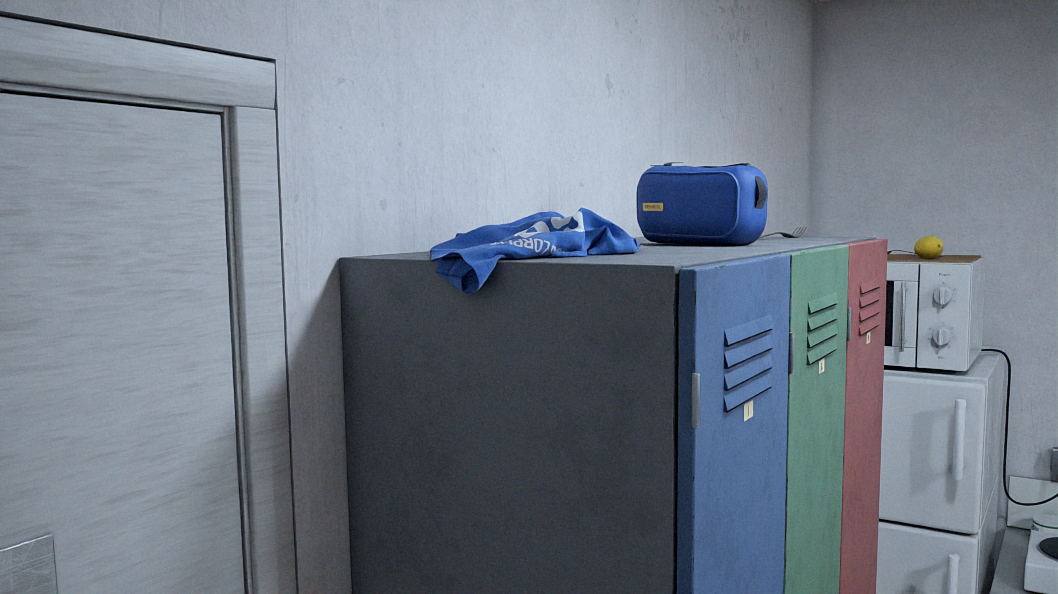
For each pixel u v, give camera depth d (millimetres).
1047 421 2411
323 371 996
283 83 927
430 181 1143
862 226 2641
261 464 928
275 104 924
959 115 2463
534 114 1348
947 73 2469
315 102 967
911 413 2022
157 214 825
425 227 1139
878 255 1443
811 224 2727
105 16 755
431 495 959
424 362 947
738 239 1163
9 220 710
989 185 2437
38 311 733
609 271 808
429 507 963
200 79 840
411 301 949
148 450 828
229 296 905
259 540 932
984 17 2403
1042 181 2363
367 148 1040
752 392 901
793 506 1068
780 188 2446
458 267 892
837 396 1239
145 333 820
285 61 928
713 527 830
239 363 912
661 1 1723
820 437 1166
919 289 2038
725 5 2022
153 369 829
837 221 2681
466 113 1202
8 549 717
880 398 1516
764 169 2318
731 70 2074
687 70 1848
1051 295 2377
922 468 2019
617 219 1603
